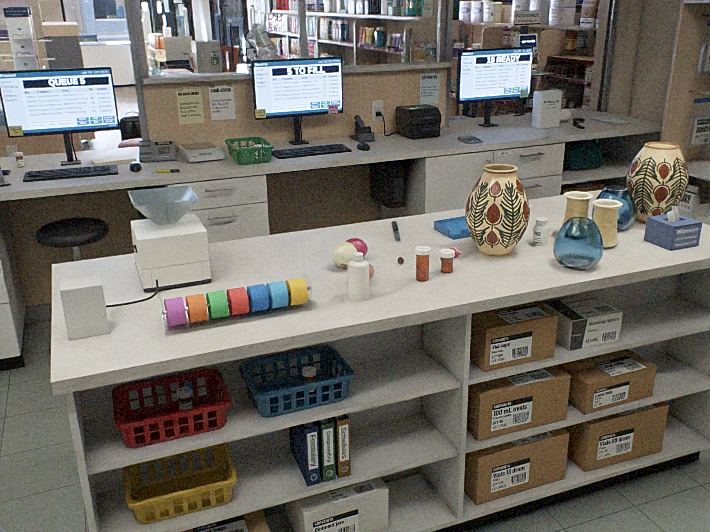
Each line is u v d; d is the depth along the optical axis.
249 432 1.926
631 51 4.806
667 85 4.620
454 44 6.513
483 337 2.171
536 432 2.343
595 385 2.392
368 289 2.004
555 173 4.300
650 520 2.467
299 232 2.595
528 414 2.322
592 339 2.340
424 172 3.982
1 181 3.347
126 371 1.667
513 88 4.521
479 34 9.642
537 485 2.451
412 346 2.363
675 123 4.284
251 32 8.507
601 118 4.715
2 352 3.424
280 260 2.322
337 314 1.921
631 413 2.517
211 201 3.559
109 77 3.619
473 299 2.001
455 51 6.505
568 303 2.411
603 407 2.444
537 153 4.203
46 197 3.774
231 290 1.873
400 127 4.324
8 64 8.897
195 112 3.961
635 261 2.261
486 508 2.357
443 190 4.045
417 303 1.981
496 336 2.170
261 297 1.880
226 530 2.095
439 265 2.256
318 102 4.071
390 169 4.053
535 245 2.419
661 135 4.296
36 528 2.481
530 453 2.386
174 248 2.065
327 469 2.094
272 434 2.269
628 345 2.369
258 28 8.158
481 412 2.248
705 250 2.345
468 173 4.070
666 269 2.224
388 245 2.444
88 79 3.586
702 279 2.607
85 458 1.795
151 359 1.700
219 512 1.991
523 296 2.045
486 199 2.240
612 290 2.620
